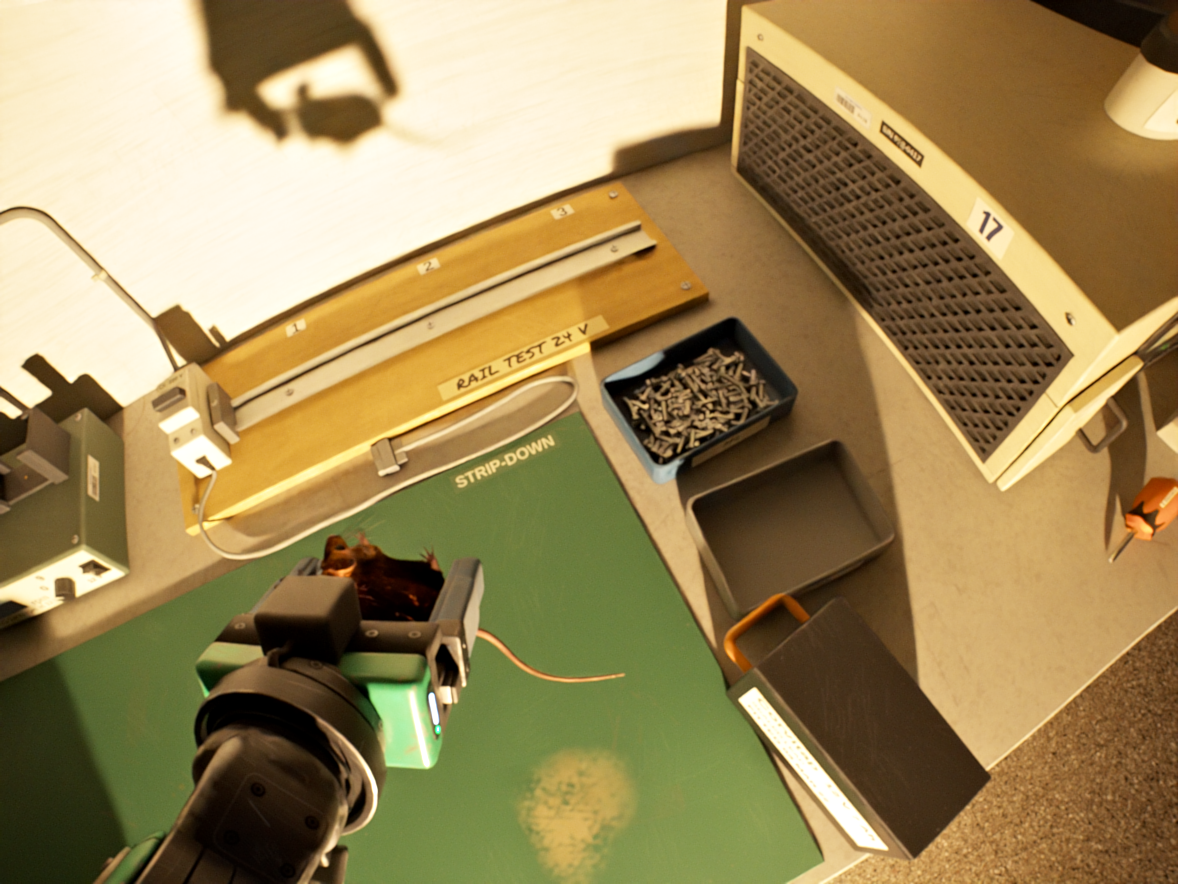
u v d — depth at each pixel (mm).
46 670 457
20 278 418
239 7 353
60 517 447
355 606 200
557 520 486
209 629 468
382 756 166
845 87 411
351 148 500
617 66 541
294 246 553
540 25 475
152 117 383
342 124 477
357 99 464
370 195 549
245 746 136
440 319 572
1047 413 365
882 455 487
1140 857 934
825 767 314
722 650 433
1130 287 297
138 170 410
